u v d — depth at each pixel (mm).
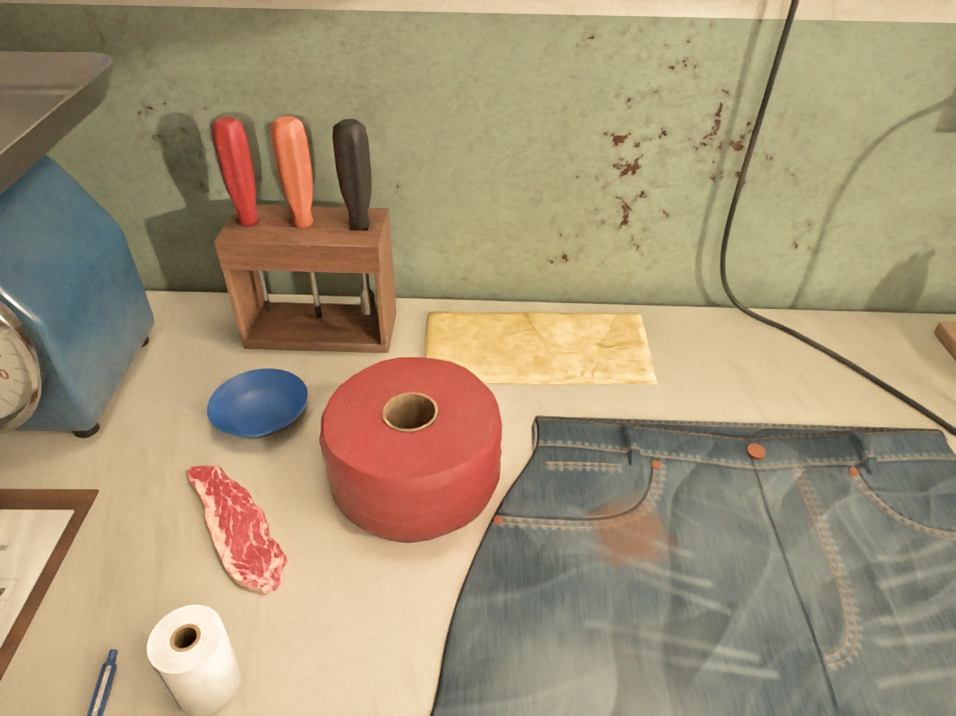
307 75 637
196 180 709
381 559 529
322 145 680
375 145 678
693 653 471
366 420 535
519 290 784
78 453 607
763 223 718
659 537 541
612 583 510
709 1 585
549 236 737
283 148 596
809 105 638
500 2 591
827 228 719
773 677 459
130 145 687
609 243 740
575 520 553
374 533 537
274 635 482
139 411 647
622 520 553
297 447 615
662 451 608
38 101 590
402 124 664
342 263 642
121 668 463
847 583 513
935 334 747
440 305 780
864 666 465
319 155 687
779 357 717
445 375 575
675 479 585
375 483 495
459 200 714
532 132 664
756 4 585
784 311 778
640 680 456
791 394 674
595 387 679
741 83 628
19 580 507
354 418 537
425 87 640
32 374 544
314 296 710
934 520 557
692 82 629
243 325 697
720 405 661
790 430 635
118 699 448
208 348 718
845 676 460
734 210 687
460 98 646
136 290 677
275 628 486
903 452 609
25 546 529
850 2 582
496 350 716
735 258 747
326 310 750
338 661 468
